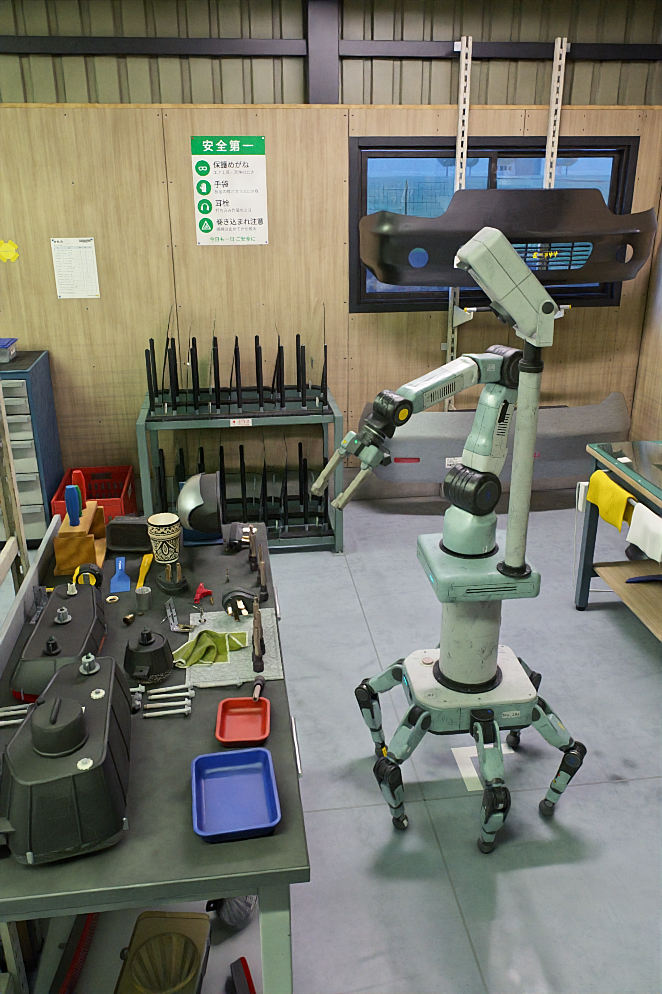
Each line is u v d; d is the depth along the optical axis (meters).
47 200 4.019
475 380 2.067
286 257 4.264
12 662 1.744
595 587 3.811
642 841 2.377
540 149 4.256
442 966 2.009
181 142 4.002
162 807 1.346
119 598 2.002
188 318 4.312
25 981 1.913
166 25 3.944
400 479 4.438
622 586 3.370
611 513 3.043
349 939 2.080
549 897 2.197
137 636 1.699
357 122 4.072
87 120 3.915
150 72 4.018
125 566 2.162
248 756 1.432
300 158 4.099
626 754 2.729
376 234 3.990
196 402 3.947
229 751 1.430
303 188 4.152
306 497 4.201
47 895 1.187
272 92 4.109
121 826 1.257
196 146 4.017
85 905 1.202
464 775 2.638
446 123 4.127
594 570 3.534
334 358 4.492
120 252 4.150
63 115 3.894
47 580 2.091
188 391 4.289
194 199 4.104
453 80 4.213
